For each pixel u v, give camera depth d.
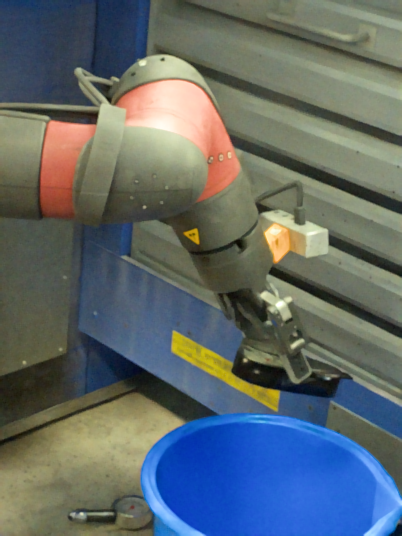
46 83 1.614
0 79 1.557
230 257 1.123
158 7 1.565
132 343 1.732
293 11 1.398
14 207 0.954
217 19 1.546
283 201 1.479
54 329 1.792
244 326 1.236
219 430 1.379
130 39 1.587
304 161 1.444
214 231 1.106
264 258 1.142
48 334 1.787
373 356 1.432
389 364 1.417
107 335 1.770
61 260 1.751
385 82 1.342
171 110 0.994
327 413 1.485
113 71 1.626
